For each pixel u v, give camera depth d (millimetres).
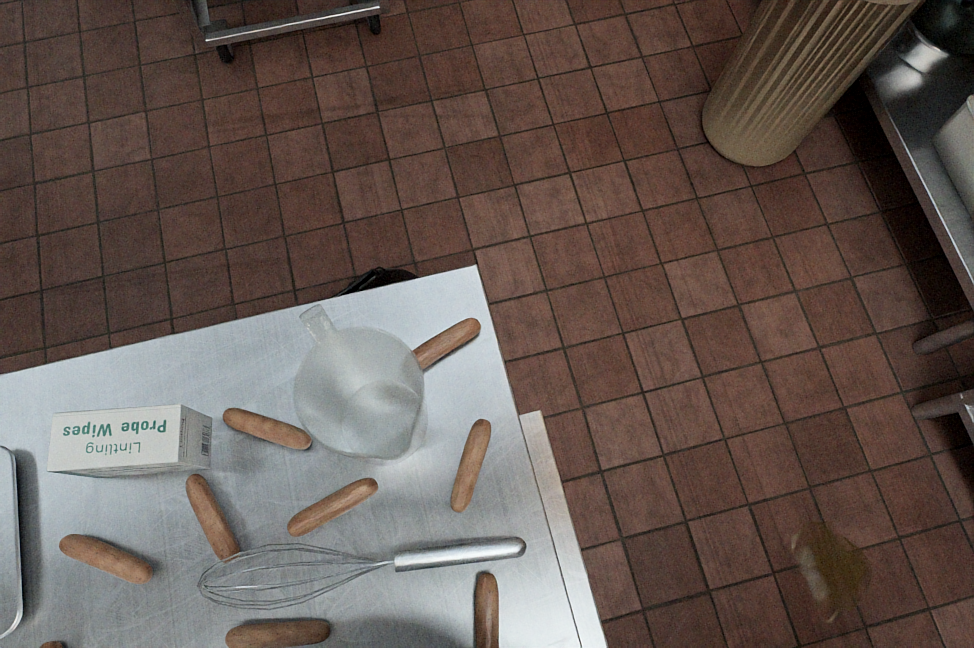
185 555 570
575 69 1800
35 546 571
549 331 1579
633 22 1848
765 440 1510
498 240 1646
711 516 1460
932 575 1431
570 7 1860
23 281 1597
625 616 1399
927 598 1417
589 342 1574
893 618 1406
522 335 1575
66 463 523
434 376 619
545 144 1728
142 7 1838
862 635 1393
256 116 1741
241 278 1607
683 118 1758
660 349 1570
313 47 1807
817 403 1537
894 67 1501
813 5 1222
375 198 1676
